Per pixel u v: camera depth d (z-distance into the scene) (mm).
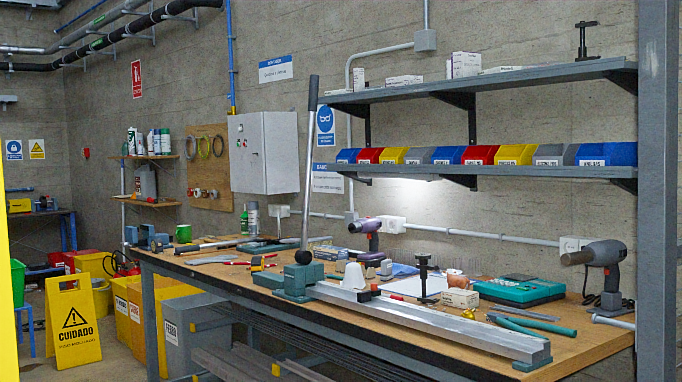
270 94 3393
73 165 6661
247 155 3201
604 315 1709
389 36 2610
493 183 2239
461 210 2369
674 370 1136
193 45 4106
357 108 2709
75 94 6391
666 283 1100
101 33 5235
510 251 2202
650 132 1095
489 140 2238
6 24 6353
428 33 2370
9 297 519
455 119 2357
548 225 2071
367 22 2713
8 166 6419
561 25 1977
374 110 2722
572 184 1989
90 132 6080
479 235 2280
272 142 3111
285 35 3231
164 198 4578
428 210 2508
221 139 3808
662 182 1085
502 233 2211
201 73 4044
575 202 1986
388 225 2629
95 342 4122
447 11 2347
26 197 6537
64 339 4015
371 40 2702
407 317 1639
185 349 3490
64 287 6374
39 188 6612
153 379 3218
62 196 6759
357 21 2766
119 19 5185
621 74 1677
